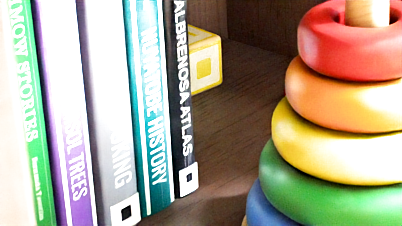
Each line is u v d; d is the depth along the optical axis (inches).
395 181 18.25
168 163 22.17
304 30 18.40
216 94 27.26
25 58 18.91
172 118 21.93
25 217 6.40
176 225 21.79
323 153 18.22
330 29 18.06
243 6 29.72
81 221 20.95
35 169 19.78
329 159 18.18
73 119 20.05
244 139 25.01
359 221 18.21
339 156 18.10
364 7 18.17
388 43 17.70
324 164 18.26
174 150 22.24
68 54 19.54
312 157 18.35
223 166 23.90
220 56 27.35
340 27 18.10
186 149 22.38
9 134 6.14
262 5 29.23
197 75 27.00
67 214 20.63
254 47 29.89
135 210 21.71
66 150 20.16
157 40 20.89
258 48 29.82
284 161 19.37
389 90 17.93
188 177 22.66
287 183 18.84
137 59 20.63
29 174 19.71
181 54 21.48
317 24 18.29
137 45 20.52
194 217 22.04
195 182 22.89
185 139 22.26
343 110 17.96
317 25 18.26
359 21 18.30
